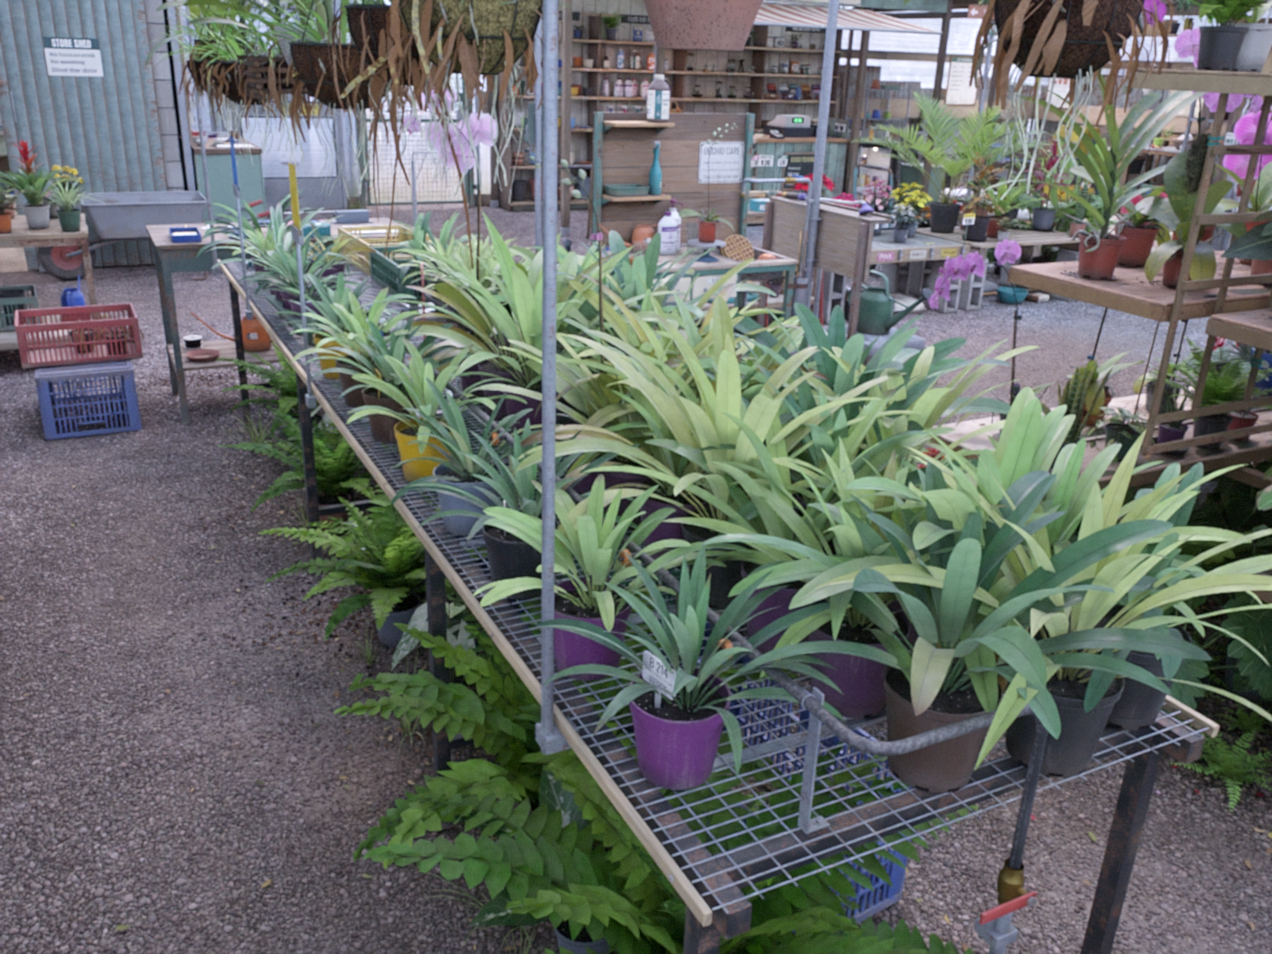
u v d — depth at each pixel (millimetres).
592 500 1738
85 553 3824
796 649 1362
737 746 1300
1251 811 2720
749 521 1866
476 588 2007
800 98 13536
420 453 2282
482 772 2204
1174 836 2620
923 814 1482
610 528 1708
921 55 14381
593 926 1715
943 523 1479
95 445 4829
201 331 6742
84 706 2960
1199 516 3551
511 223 11334
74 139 8030
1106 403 3630
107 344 5031
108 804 2585
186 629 3363
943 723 1423
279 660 3211
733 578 1921
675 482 1653
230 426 5121
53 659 3176
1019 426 1669
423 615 2734
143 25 7981
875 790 1891
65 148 8021
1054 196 9045
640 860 1842
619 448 1799
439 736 2468
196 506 4244
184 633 3340
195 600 3538
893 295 8097
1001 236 8042
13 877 2355
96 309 5176
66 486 4383
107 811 2562
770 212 5862
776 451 1824
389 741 2862
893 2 11462
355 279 4555
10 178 5613
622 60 12226
